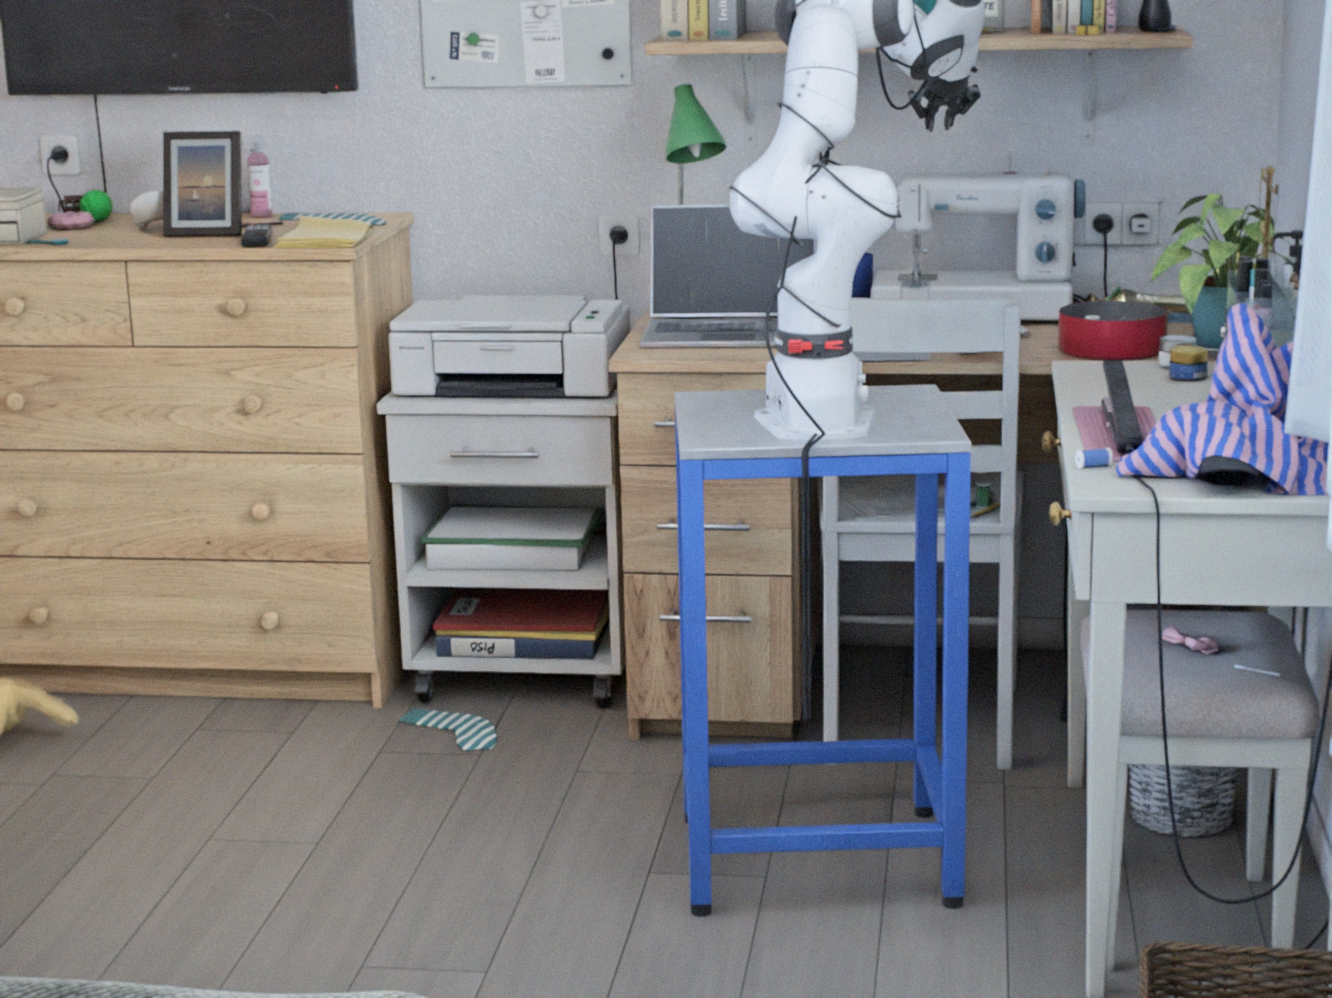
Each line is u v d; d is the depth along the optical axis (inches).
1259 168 171.40
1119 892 140.70
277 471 169.72
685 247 169.71
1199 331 154.42
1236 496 118.13
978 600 183.80
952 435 132.42
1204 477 118.85
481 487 185.47
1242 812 151.94
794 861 146.21
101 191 178.97
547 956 134.30
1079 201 165.53
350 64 175.16
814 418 132.71
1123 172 172.87
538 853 148.36
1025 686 175.97
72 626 175.59
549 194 179.43
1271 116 170.24
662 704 165.12
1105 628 120.99
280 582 172.17
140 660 175.59
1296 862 127.05
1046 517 181.12
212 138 170.28
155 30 176.51
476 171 179.73
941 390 176.65
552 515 178.07
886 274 171.52
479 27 176.12
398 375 168.54
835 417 132.76
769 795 156.64
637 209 178.80
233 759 165.41
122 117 182.49
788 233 133.36
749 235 169.32
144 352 168.56
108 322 168.30
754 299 169.09
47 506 173.09
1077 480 121.90
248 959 134.86
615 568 170.25
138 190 183.99
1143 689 125.72
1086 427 132.60
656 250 169.89
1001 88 172.39
